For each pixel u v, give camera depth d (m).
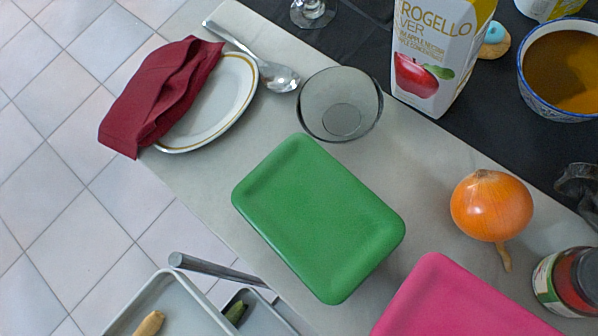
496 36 0.454
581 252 0.316
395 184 0.444
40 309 1.308
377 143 0.466
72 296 1.304
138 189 1.403
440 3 0.302
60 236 1.393
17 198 1.487
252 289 0.735
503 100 0.455
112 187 1.425
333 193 0.389
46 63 1.716
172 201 1.362
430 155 0.449
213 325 0.449
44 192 1.474
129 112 0.532
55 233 1.401
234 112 0.501
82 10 1.795
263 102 0.514
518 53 0.401
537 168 0.421
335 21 0.539
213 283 1.234
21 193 1.492
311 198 0.391
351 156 0.466
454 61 0.351
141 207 1.375
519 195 0.350
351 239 0.370
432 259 0.348
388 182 0.447
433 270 0.345
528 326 0.316
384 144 0.464
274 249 0.377
